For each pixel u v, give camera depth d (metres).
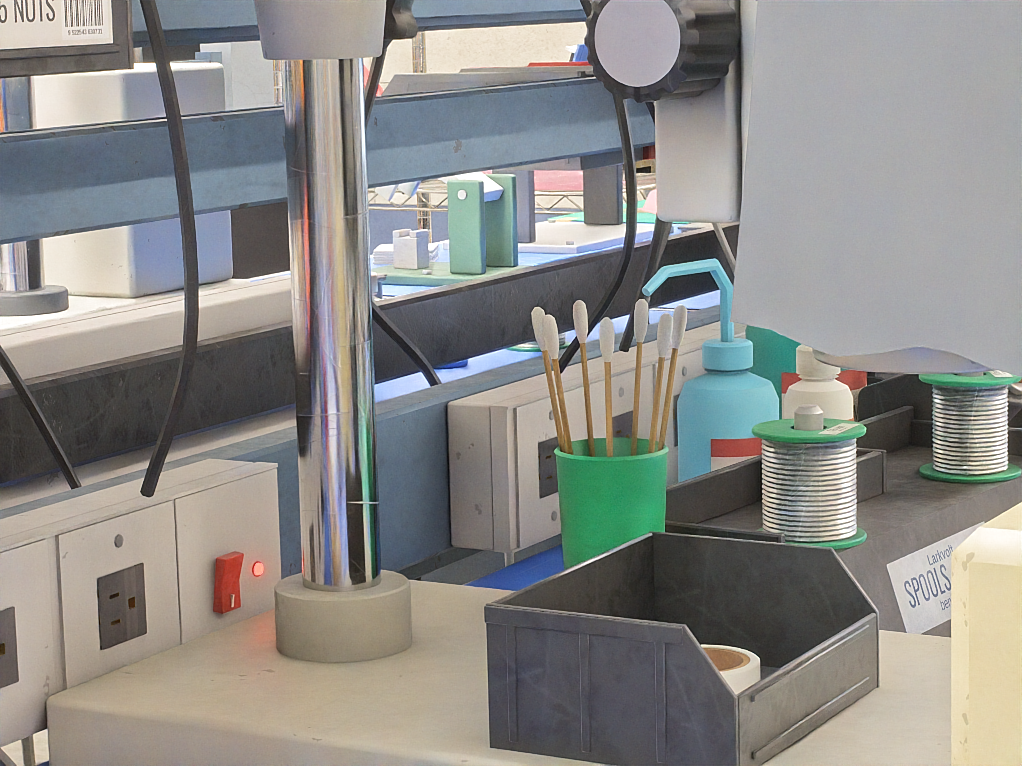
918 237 0.979
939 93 0.965
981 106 0.957
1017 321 0.964
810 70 0.990
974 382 1.440
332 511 1.186
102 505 1.208
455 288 1.722
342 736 1.066
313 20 1.141
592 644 1.013
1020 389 1.576
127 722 1.117
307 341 1.177
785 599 1.133
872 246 0.988
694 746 0.998
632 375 1.644
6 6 0.924
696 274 2.041
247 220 3.816
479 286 1.746
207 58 6.792
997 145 0.958
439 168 1.690
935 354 1.038
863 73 0.981
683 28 1.036
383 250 2.896
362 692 1.132
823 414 1.398
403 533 1.496
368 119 1.552
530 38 6.738
